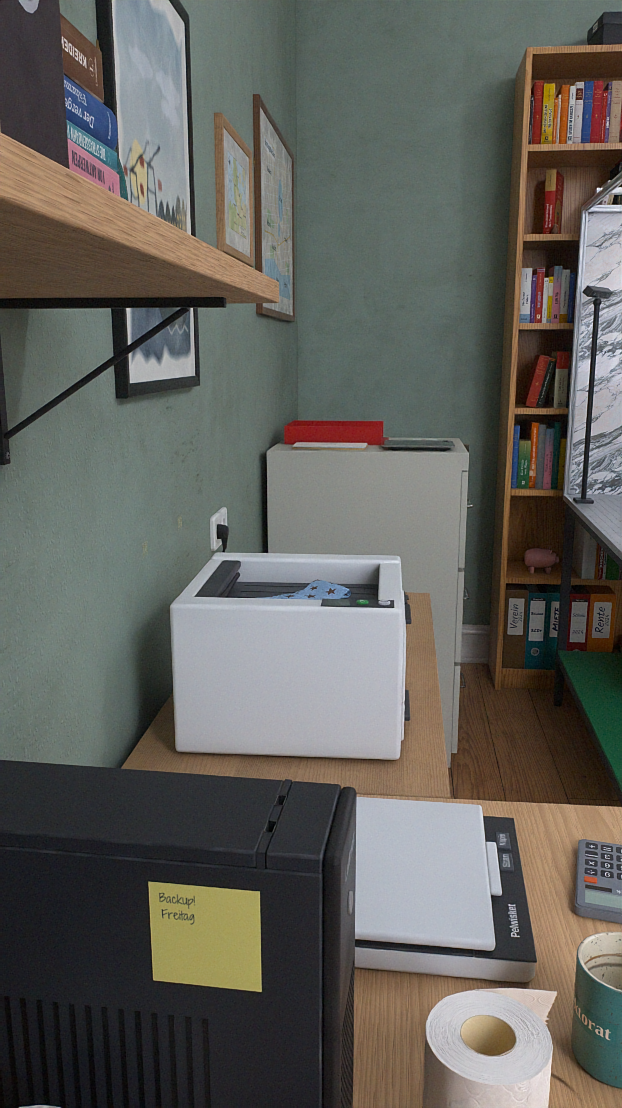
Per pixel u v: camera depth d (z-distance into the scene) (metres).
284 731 1.364
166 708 1.576
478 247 3.520
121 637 1.428
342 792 0.643
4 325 0.986
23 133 0.361
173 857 0.575
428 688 1.669
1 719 1.001
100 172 0.646
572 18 3.304
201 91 1.889
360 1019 0.817
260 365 2.742
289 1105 0.606
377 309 3.612
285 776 1.325
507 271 3.470
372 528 2.754
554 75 3.283
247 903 0.574
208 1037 0.603
